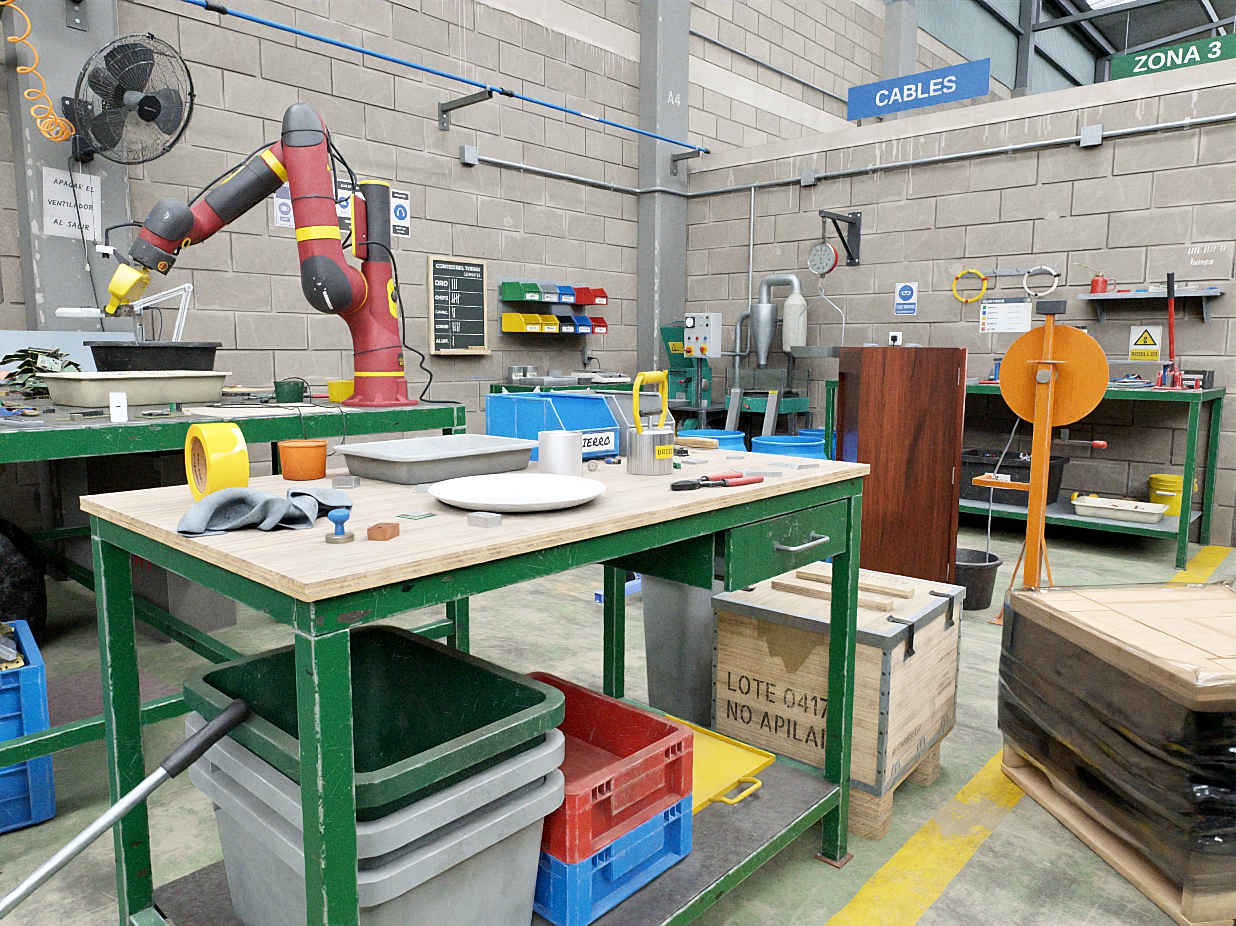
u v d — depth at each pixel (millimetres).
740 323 6405
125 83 3412
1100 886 1669
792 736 1914
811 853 1773
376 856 1003
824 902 1616
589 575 3930
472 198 5470
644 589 2323
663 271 6613
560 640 3054
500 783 1103
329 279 2137
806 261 6119
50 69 3563
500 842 1149
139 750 1303
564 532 1050
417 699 1421
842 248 5923
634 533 1164
